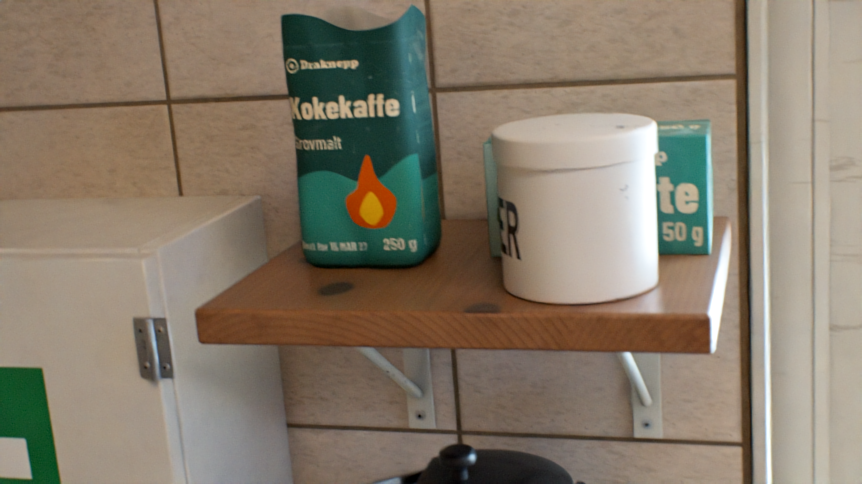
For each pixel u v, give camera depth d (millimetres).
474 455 750
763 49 770
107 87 914
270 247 909
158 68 898
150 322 741
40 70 926
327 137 721
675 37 787
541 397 878
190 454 791
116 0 893
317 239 742
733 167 798
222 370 836
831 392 1037
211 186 910
